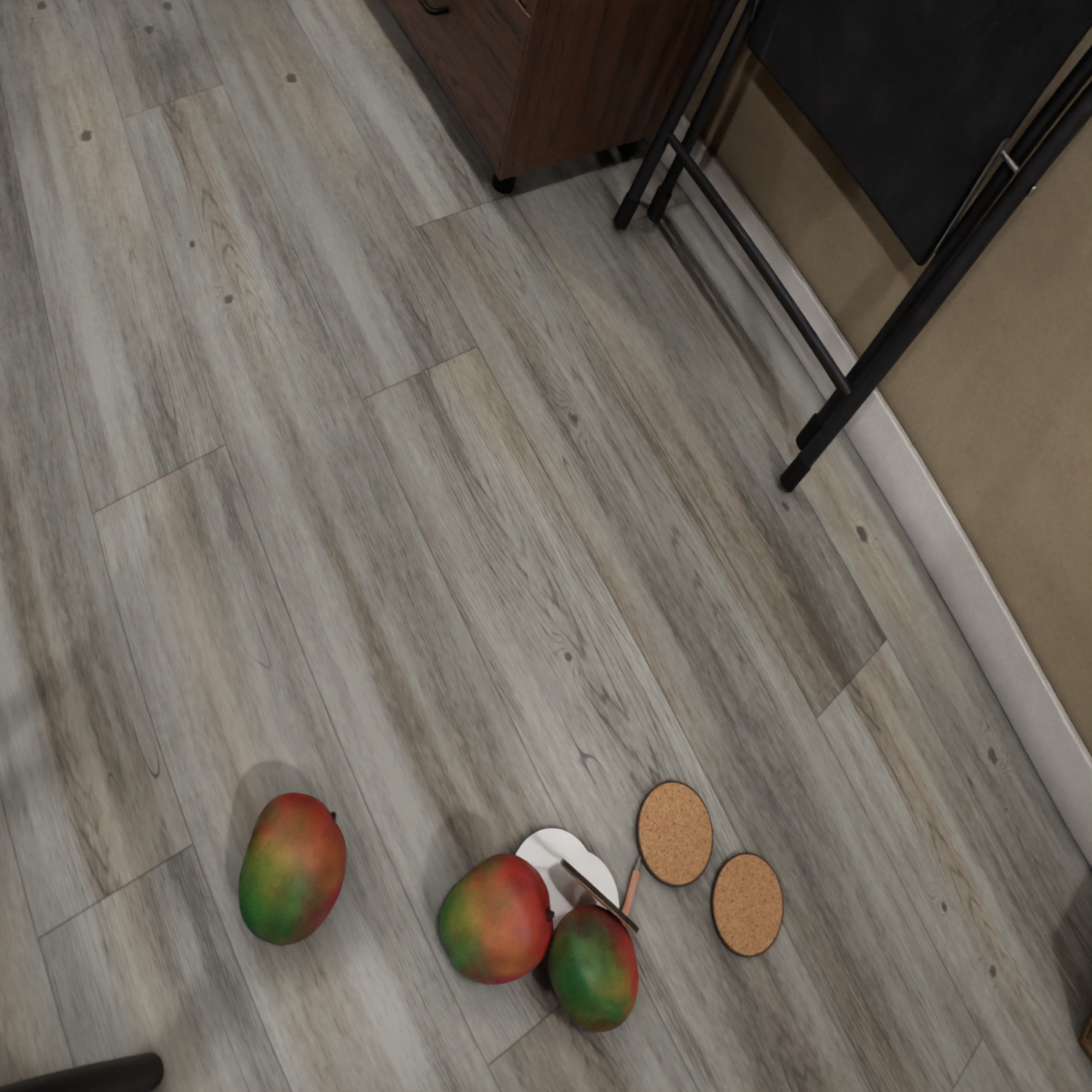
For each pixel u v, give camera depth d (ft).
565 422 3.249
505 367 3.295
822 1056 2.368
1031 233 2.515
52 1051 1.845
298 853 2.031
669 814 2.616
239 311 3.087
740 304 3.859
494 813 2.503
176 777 2.282
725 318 3.782
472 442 3.094
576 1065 2.207
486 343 3.325
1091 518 2.613
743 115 3.624
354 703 2.543
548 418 3.236
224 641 2.512
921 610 3.326
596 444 3.241
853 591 3.265
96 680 2.332
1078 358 2.491
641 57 3.421
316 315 3.172
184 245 3.165
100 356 2.835
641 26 3.256
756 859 2.619
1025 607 3.005
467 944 2.079
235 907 2.168
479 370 3.254
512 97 3.172
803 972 2.490
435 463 3.011
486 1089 2.118
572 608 2.893
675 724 2.794
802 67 2.840
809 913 2.592
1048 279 2.509
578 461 3.182
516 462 3.105
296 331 3.114
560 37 3.029
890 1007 2.493
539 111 3.304
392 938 2.253
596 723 2.724
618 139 3.807
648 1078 2.232
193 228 3.216
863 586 3.292
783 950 2.512
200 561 2.605
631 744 2.721
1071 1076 2.524
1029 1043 2.542
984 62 2.175
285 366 3.029
